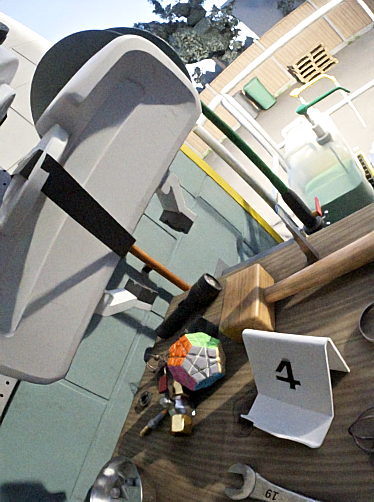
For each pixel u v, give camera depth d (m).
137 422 0.387
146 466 0.292
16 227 0.088
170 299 0.620
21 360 0.103
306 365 0.193
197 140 9.662
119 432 0.403
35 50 0.629
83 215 0.106
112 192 0.122
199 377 0.294
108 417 0.406
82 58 0.322
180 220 0.170
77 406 0.381
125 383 0.461
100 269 0.127
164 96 0.127
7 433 0.277
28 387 0.342
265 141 1.399
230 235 0.888
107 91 0.104
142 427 0.368
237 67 7.145
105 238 0.121
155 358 0.434
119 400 0.436
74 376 0.405
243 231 0.958
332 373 0.209
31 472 0.263
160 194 0.171
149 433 0.345
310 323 0.272
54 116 0.091
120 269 0.565
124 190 0.126
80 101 0.089
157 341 0.532
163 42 0.361
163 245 0.675
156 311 0.581
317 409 0.190
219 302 0.450
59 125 0.097
